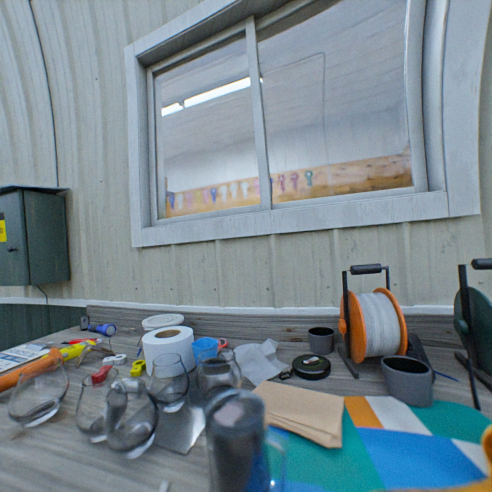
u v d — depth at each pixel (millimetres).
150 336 640
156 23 1032
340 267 758
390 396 443
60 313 1344
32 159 1387
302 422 375
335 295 771
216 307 928
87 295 1230
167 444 365
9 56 1432
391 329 493
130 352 763
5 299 1532
